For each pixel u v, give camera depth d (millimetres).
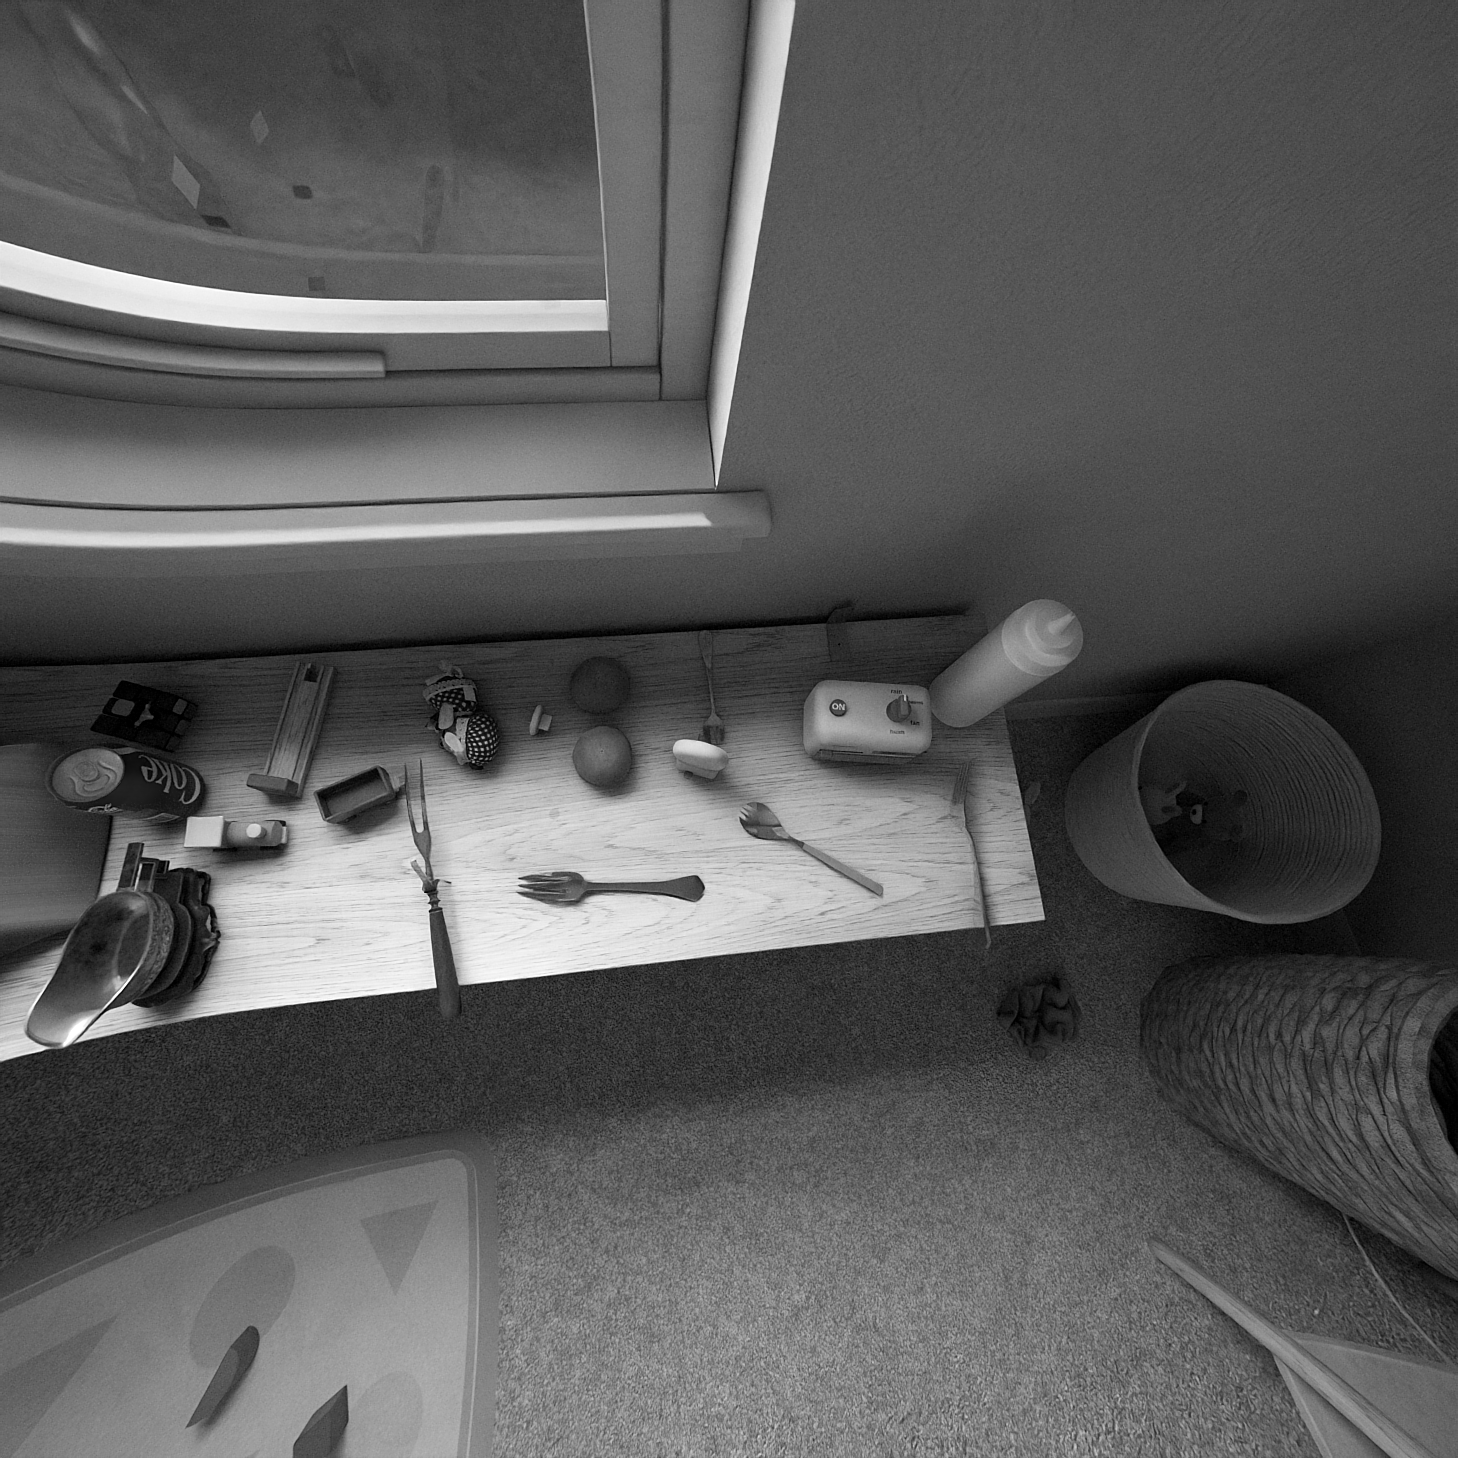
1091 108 377
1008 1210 1367
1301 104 406
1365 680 1395
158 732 791
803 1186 1342
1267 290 504
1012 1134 1399
